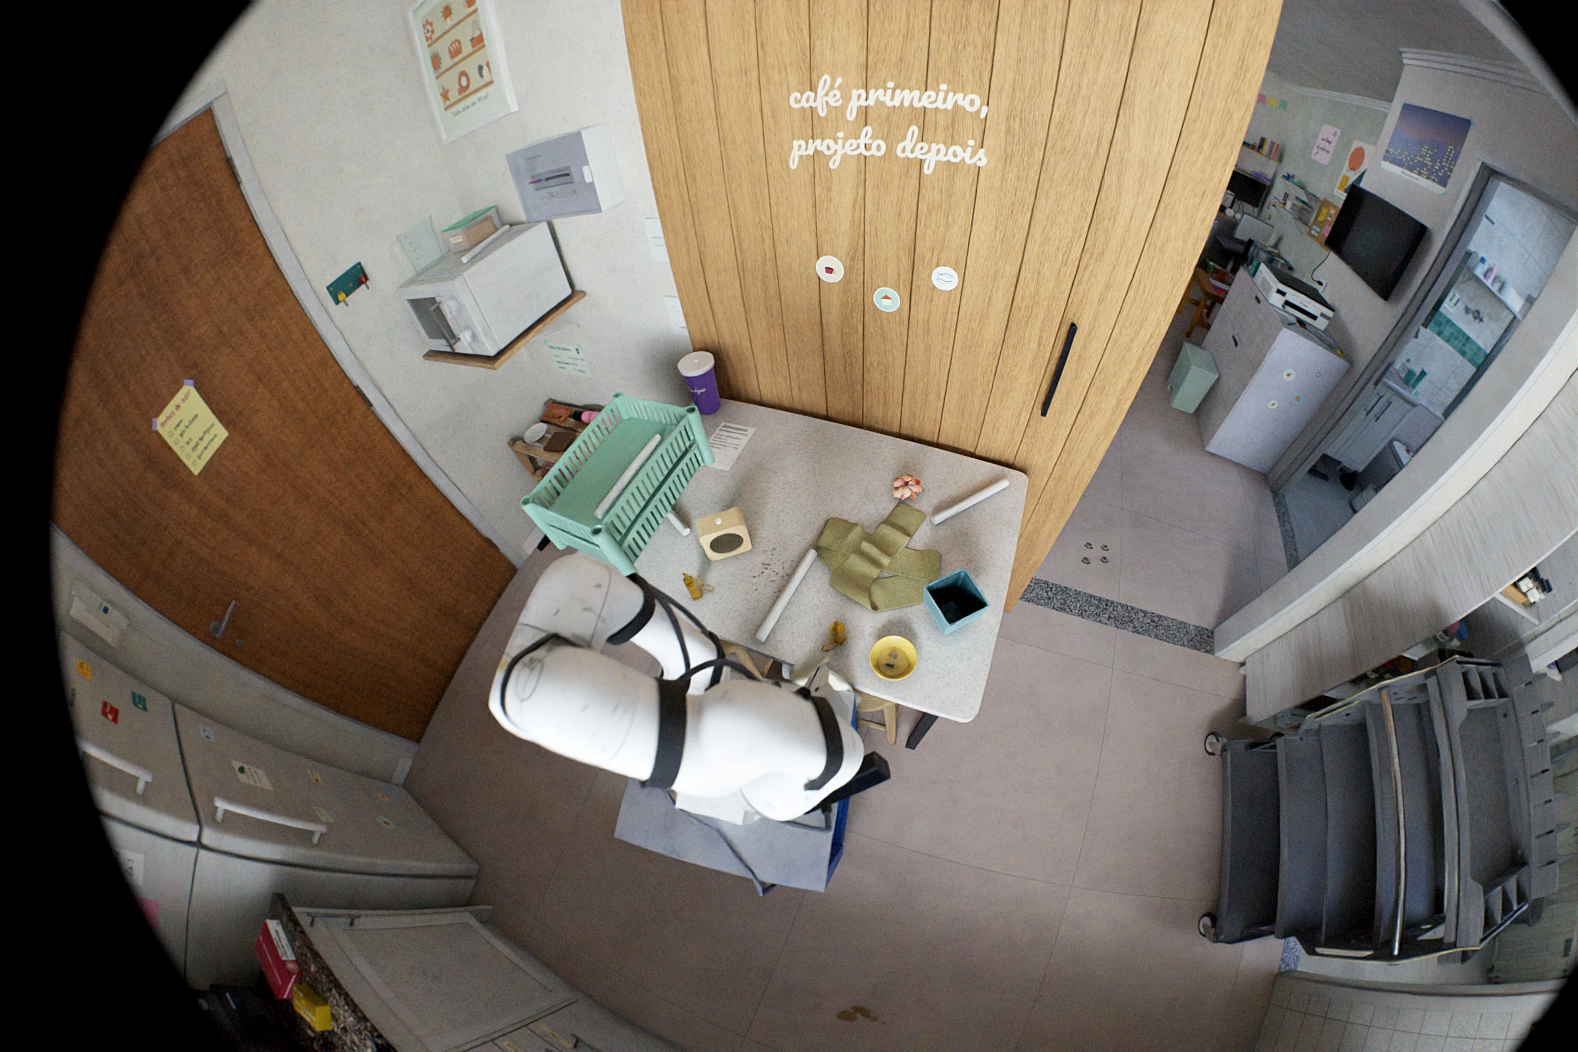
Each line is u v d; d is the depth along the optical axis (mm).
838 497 1016
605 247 980
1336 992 535
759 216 769
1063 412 930
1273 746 1236
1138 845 1203
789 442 1108
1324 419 1658
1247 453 2129
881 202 690
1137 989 908
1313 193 2424
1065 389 883
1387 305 1152
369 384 855
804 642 830
